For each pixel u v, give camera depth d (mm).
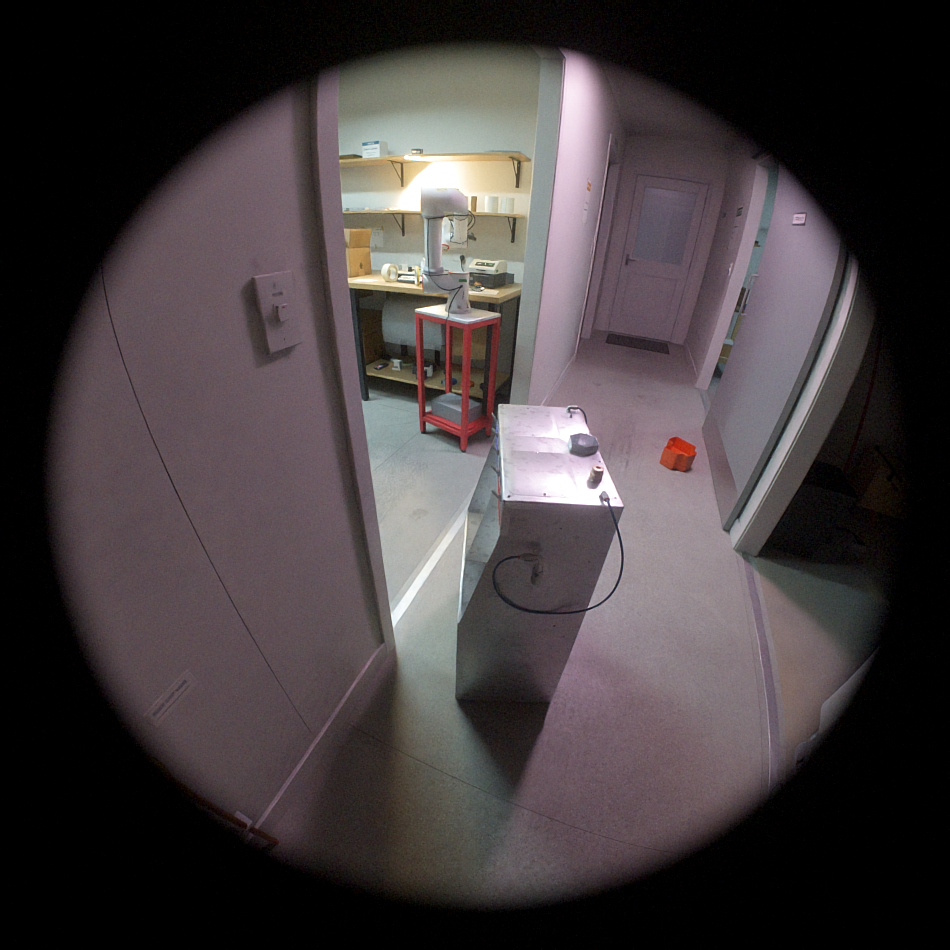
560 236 2137
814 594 1573
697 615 1486
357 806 912
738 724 1115
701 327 4121
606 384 3627
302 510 732
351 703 1111
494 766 1024
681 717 1146
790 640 1377
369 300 3314
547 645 989
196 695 568
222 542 569
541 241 1871
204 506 524
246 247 474
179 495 482
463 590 1040
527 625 939
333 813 890
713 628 1434
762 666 1287
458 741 1078
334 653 974
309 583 807
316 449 726
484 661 1044
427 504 1993
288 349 599
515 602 887
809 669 1263
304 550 766
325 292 632
